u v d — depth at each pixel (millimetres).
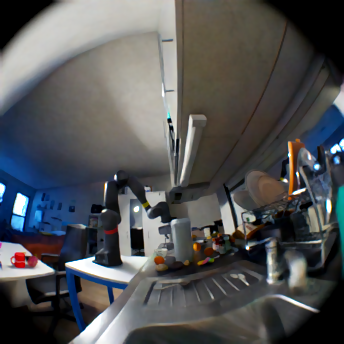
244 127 403
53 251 1002
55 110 878
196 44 138
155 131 1669
